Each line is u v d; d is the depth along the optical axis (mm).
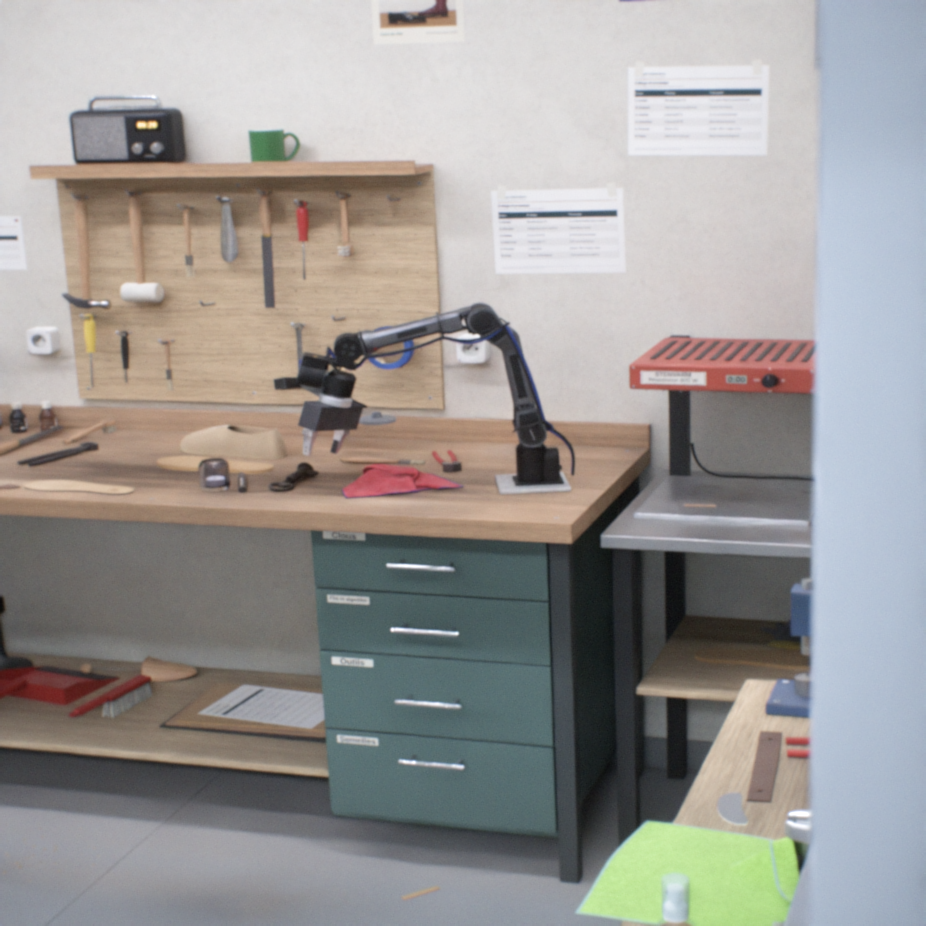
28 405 4596
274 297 4254
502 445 4210
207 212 4295
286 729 4177
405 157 4129
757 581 4173
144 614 4694
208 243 4317
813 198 3886
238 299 4336
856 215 349
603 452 4105
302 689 4418
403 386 4274
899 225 347
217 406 4456
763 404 4048
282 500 3769
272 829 4110
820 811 387
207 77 4216
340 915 3693
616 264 4055
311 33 4111
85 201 4381
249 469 4020
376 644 3774
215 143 4257
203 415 4448
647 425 4118
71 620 4767
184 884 3854
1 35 4340
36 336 4519
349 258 4222
